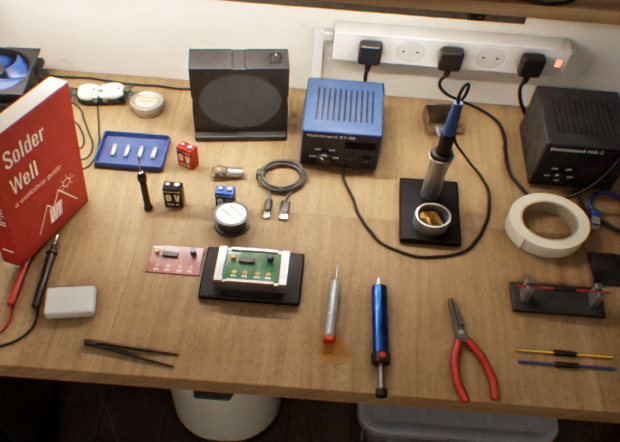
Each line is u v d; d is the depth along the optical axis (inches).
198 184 44.15
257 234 41.96
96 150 45.50
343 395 36.46
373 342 37.23
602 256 42.10
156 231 41.72
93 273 39.68
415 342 37.99
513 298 39.70
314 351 37.35
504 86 49.02
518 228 42.00
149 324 37.85
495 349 37.98
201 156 45.64
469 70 48.06
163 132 46.81
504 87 49.10
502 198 44.71
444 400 36.19
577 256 42.15
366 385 36.30
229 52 43.07
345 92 44.99
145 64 49.40
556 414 36.78
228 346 37.28
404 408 61.01
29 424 62.59
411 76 48.81
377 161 44.82
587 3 35.47
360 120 43.46
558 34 45.22
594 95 45.16
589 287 40.44
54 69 50.16
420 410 60.97
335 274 40.47
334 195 44.16
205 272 39.64
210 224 42.25
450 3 35.30
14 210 36.23
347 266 40.86
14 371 36.55
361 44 44.39
